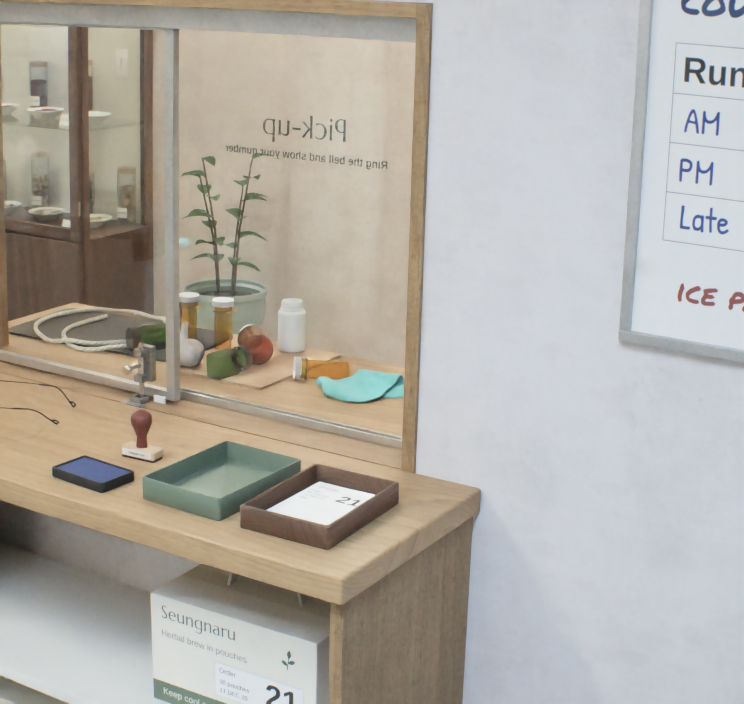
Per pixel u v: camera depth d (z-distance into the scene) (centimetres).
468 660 193.5
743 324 162.0
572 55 166.5
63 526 229.4
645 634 178.4
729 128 157.8
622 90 164.2
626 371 171.9
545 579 184.3
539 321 176.6
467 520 186.4
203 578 190.6
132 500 178.3
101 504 176.6
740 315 162.0
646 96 161.8
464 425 185.6
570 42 166.2
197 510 174.2
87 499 178.0
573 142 168.9
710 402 167.1
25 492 182.2
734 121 157.3
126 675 196.0
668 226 164.2
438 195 180.1
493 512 186.2
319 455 196.3
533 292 176.1
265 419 210.4
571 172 169.9
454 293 182.0
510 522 185.2
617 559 178.2
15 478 184.0
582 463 177.8
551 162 171.0
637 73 161.3
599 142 167.2
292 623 178.7
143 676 195.9
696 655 175.2
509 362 180.1
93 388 222.2
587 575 180.9
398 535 170.3
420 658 181.3
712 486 169.3
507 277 177.6
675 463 171.2
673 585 174.8
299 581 161.4
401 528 172.4
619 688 182.1
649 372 170.4
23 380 225.1
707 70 157.6
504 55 171.0
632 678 180.7
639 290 167.9
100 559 226.6
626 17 161.9
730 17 154.8
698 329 165.1
